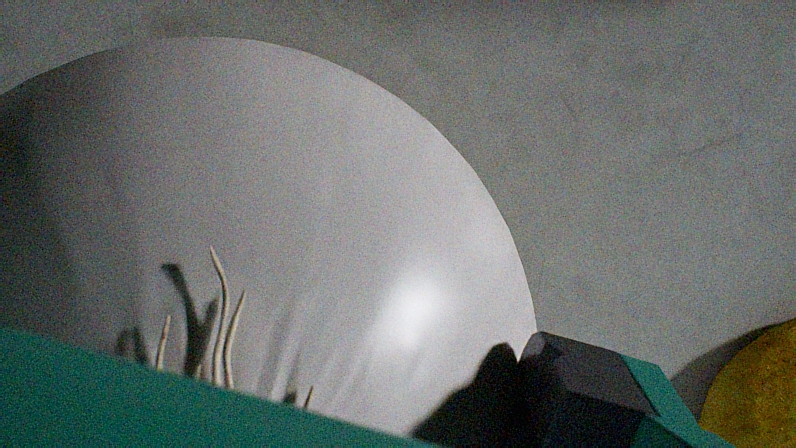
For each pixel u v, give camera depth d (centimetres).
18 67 13.9
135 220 8.1
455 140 15.5
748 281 16.9
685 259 16.6
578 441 8.3
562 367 8.6
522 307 10.4
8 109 9.2
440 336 8.9
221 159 8.5
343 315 8.2
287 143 8.9
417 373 8.6
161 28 14.3
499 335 9.7
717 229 16.7
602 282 16.3
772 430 16.1
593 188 16.1
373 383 8.2
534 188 15.8
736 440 16.1
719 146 16.5
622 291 16.4
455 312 9.1
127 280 7.8
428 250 9.1
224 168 8.5
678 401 8.7
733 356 17.0
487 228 10.1
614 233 16.2
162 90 9.0
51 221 8.1
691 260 16.6
